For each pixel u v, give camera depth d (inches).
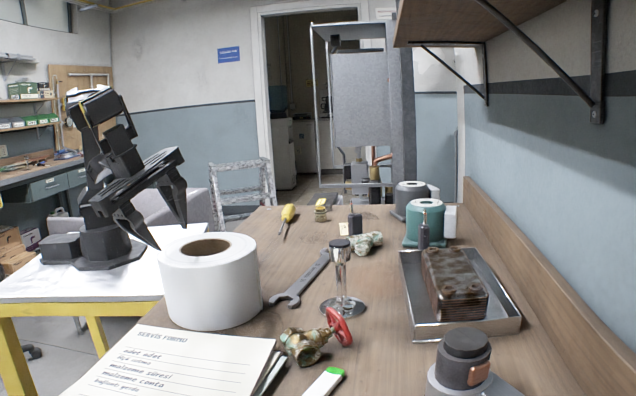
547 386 15.00
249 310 23.39
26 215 119.09
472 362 13.22
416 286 26.21
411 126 49.79
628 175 12.88
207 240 25.73
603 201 14.81
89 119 18.56
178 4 156.28
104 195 19.12
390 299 25.10
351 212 34.86
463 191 45.21
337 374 17.56
